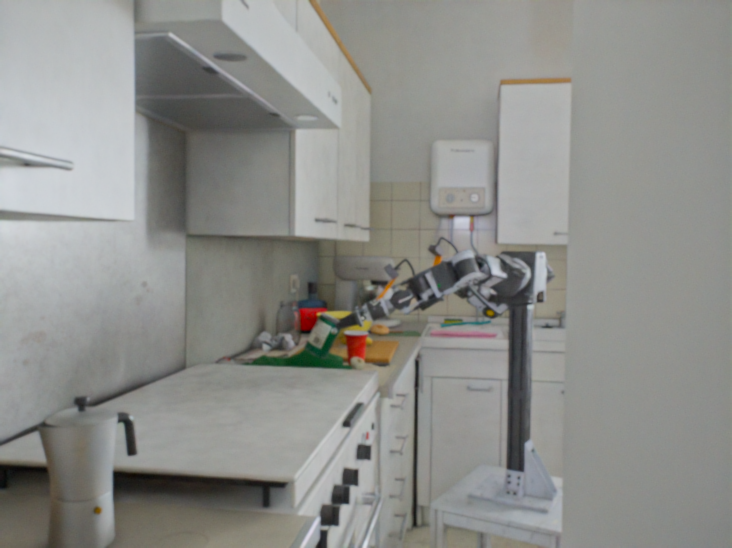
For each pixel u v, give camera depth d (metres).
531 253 2.073
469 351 2.974
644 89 0.530
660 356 0.483
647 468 0.508
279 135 1.915
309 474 1.082
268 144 1.921
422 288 1.870
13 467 1.097
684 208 0.441
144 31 1.047
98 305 1.515
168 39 1.065
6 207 0.731
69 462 0.842
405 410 2.615
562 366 2.915
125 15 0.971
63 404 1.392
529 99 3.121
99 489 0.862
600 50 0.673
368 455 1.532
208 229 1.957
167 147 1.840
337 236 2.513
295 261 3.181
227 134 1.939
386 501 2.057
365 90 3.092
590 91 0.712
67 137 0.837
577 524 0.743
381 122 3.581
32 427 1.296
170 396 1.524
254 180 1.931
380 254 3.605
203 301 2.099
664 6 0.487
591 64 0.710
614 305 0.605
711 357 0.395
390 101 3.570
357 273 3.352
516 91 3.129
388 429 2.076
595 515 0.664
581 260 0.741
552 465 2.934
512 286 1.973
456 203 3.261
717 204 0.391
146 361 1.743
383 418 1.951
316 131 2.149
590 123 0.710
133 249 1.666
